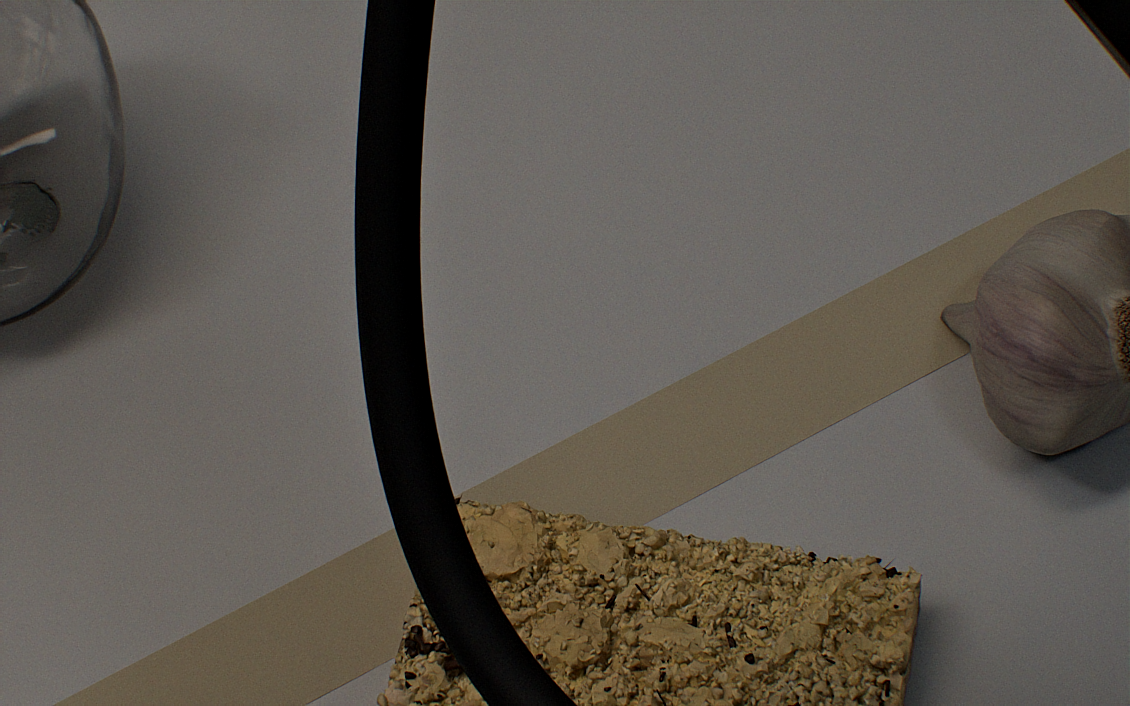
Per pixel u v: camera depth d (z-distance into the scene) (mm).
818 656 707
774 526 752
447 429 776
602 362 786
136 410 786
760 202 816
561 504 760
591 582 720
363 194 300
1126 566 739
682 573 725
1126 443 761
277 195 828
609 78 847
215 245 818
